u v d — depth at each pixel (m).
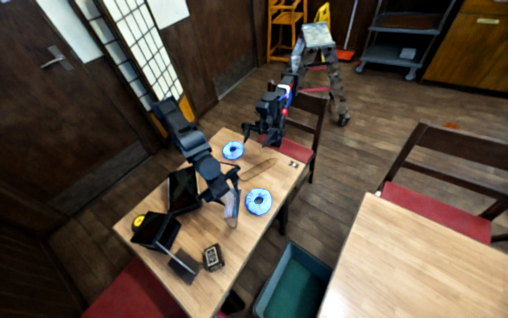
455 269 0.668
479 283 0.642
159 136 2.070
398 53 2.457
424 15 2.238
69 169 1.626
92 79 1.528
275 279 1.179
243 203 0.880
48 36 1.299
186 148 0.571
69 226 1.731
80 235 1.668
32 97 1.337
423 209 1.040
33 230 1.605
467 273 0.659
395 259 0.697
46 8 1.255
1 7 1.133
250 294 1.273
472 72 2.034
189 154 0.576
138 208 0.932
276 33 3.119
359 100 2.299
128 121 1.821
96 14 1.400
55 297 1.196
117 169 1.907
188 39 1.995
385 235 0.744
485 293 0.626
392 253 0.708
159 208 0.918
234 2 2.365
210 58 2.356
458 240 0.716
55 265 1.457
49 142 1.477
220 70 2.543
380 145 1.870
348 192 1.613
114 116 1.723
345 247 0.731
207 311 0.665
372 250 0.718
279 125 0.970
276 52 3.294
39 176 1.507
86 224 1.722
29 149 1.415
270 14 2.629
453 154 0.933
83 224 1.726
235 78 2.818
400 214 0.784
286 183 0.918
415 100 2.185
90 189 1.797
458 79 2.119
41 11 1.244
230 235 0.800
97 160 1.751
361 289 0.656
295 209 1.570
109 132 1.739
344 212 1.518
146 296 0.956
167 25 1.802
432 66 2.162
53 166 1.545
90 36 1.442
